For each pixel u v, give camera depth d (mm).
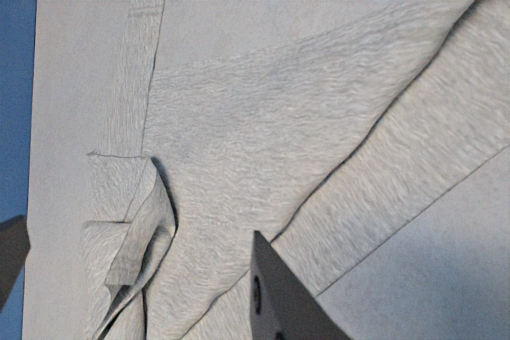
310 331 65
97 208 360
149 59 366
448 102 180
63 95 510
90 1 485
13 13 604
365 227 200
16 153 559
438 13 165
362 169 205
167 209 285
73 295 422
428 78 187
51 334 449
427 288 179
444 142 179
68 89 500
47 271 478
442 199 179
